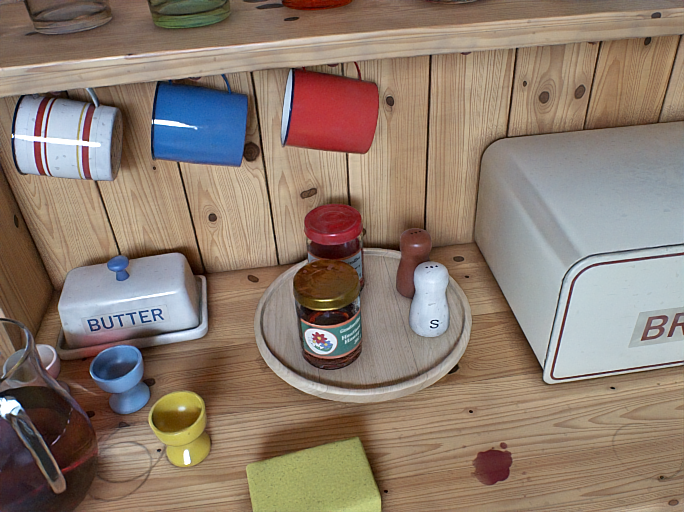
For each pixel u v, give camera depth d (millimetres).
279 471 489
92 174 565
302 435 552
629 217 537
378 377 565
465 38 415
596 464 511
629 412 553
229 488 512
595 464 511
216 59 403
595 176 599
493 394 579
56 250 709
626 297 525
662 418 545
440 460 523
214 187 686
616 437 532
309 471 487
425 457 527
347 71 626
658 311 540
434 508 487
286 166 682
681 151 632
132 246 719
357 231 616
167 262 673
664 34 431
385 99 649
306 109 552
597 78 665
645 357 577
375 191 716
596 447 525
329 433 553
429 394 583
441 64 634
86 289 641
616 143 654
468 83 650
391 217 741
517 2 449
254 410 579
